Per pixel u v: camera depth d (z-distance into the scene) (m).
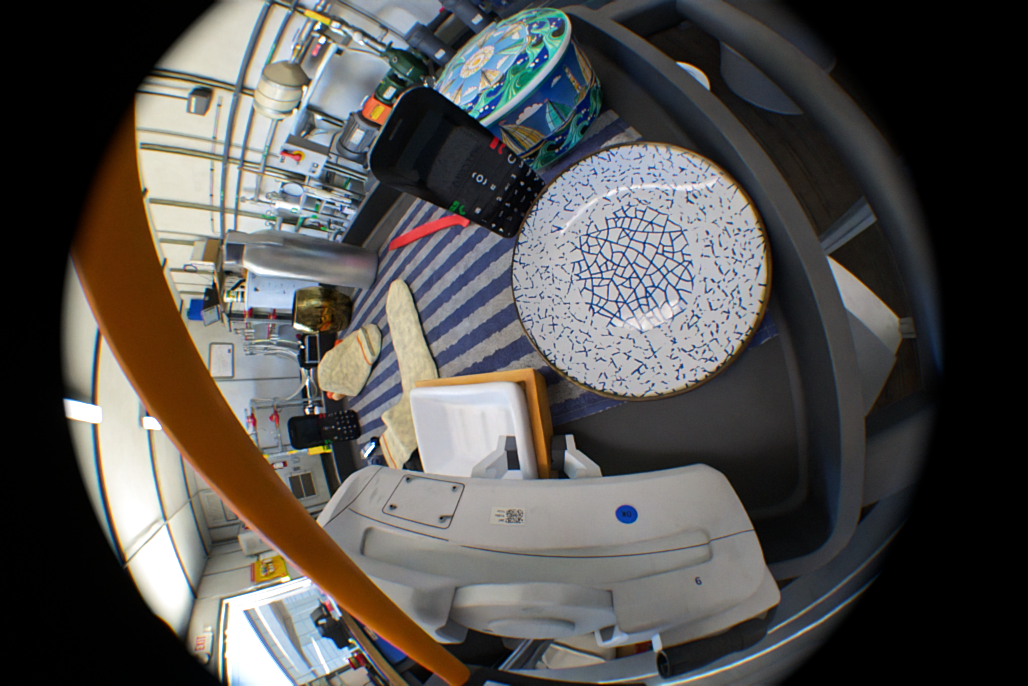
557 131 0.145
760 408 0.099
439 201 0.138
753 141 0.065
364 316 0.390
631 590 0.055
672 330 0.124
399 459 0.279
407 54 0.788
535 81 0.105
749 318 0.089
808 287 0.061
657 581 0.055
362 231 0.382
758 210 0.081
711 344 0.105
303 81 0.691
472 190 0.144
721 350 0.099
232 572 1.287
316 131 1.295
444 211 0.263
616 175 0.135
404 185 0.118
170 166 0.717
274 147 1.226
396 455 0.287
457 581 0.065
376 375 0.357
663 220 0.125
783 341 0.092
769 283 0.079
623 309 0.142
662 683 0.073
